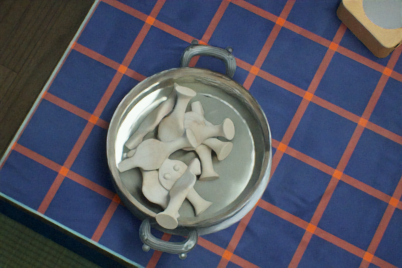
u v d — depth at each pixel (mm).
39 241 1719
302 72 979
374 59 983
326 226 932
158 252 927
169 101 928
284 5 1002
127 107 913
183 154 945
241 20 997
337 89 974
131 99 910
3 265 1707
